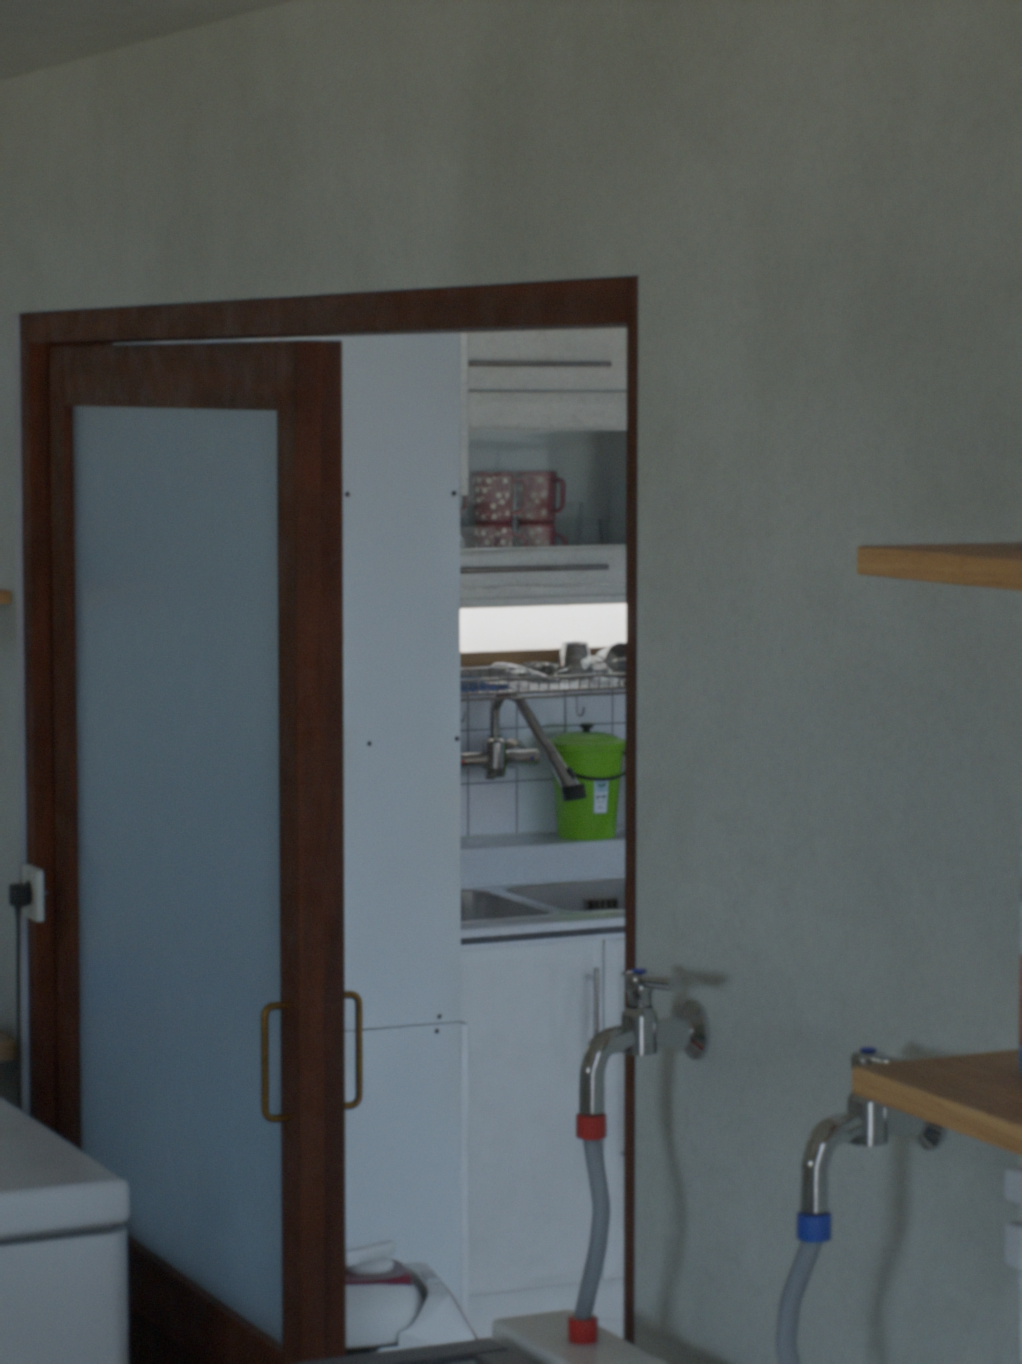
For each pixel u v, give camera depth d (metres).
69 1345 4.127
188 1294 4.496
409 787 5.281
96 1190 4.128
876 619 2.773
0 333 5.005
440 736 5.297
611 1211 6.218
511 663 6.714
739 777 2.995
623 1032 3.046
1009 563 2.126
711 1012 3.060
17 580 4.982
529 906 6.317
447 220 3.523
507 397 6.290
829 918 2.861
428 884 5.309
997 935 2.627
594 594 6.402
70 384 4.812
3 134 4.953
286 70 3.921
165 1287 4.581
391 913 5.285
